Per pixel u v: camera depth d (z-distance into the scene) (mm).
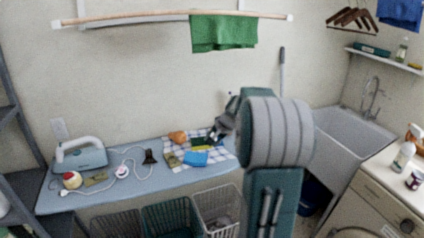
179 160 873
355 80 1361
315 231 1307
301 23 1030
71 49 681
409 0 616
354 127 1316
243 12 545
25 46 592
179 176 790
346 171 996
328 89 1403
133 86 861
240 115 242
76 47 686
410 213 511
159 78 891
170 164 835
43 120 753
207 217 1560
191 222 1351
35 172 787
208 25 607
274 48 1045
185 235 1418
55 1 570
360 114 1370
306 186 1638
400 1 657
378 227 645
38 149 775
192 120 1069
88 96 797
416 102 938
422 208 484
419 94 911
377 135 1143
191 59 906
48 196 636
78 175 706
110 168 808
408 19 648
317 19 1057
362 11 852
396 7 683
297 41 1080
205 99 1037
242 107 242
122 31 732
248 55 1007
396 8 684
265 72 1100
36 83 674
